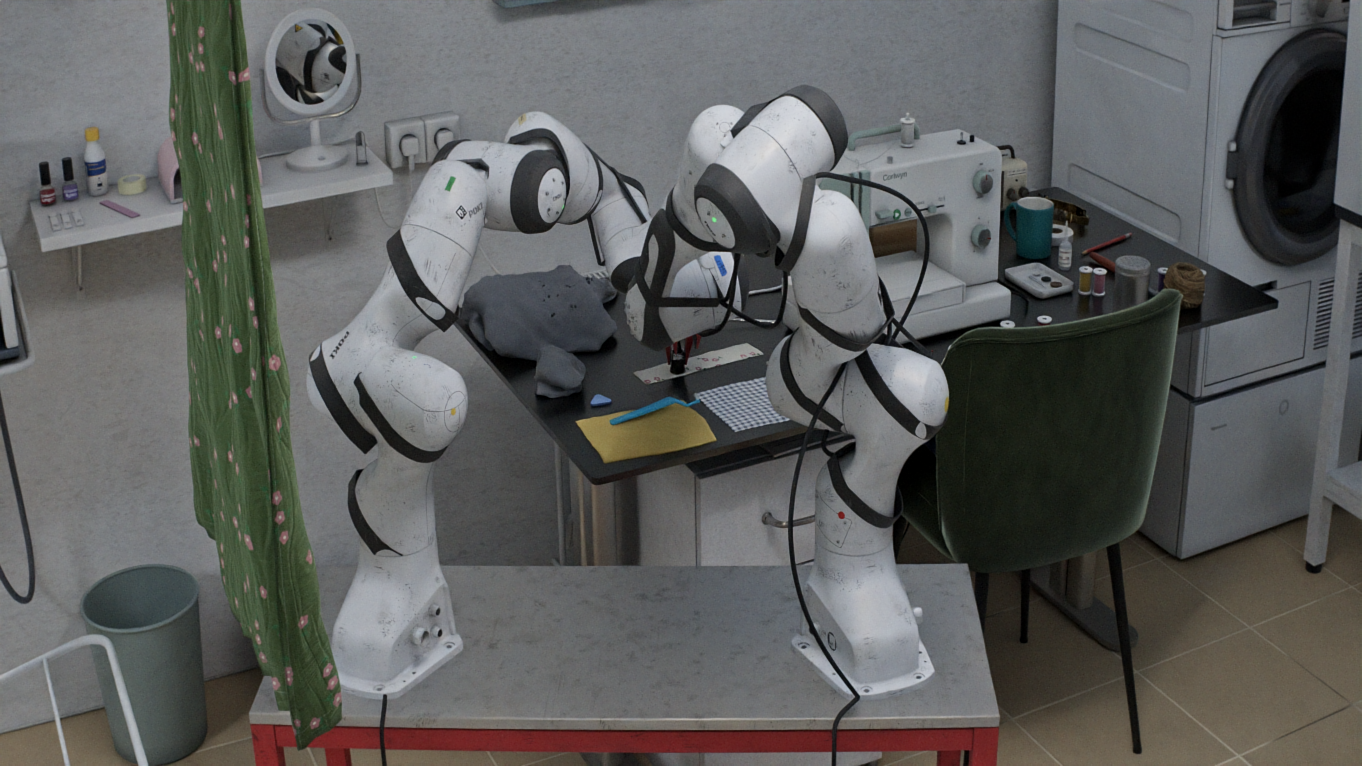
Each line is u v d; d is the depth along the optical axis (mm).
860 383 2293
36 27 3130
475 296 3286
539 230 2471
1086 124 4067
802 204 2123
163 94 3278
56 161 3221
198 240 1866
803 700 2342
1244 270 3810
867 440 2310
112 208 3145
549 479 3913
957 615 2518
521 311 3252
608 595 2594
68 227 3061
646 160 3785
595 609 2560
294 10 3345
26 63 3141
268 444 1750
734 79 3821
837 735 2314
